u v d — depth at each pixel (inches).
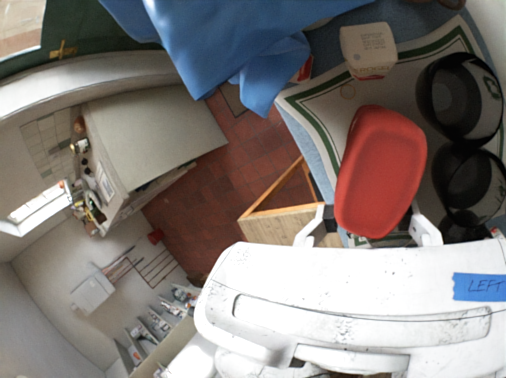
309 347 2.42
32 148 20.79
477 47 2.96
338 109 8.79
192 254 108.71
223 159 60.76
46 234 64.78
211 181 68.50
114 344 73.53
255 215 22.87
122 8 2.20
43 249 60.72
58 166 35.33
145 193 50.74
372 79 6.62
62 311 57.26
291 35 3.20
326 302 3.19
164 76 37.96
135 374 46.30
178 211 91.56
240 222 23.53
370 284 3.03
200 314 3.72
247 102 7.35
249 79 6.20
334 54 7.44
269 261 4.53
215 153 61.20
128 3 2.12
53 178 37.25
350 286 3.21
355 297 2.99
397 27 5.10
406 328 2.11
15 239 35.28
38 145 22.10
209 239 89.03
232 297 4.12
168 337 66.42
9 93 9.17
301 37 3.50
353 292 3.09
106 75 25.76
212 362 34.64
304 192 52.27
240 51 2.65
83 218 85.15
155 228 121.52
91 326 67.95
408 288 2.56
